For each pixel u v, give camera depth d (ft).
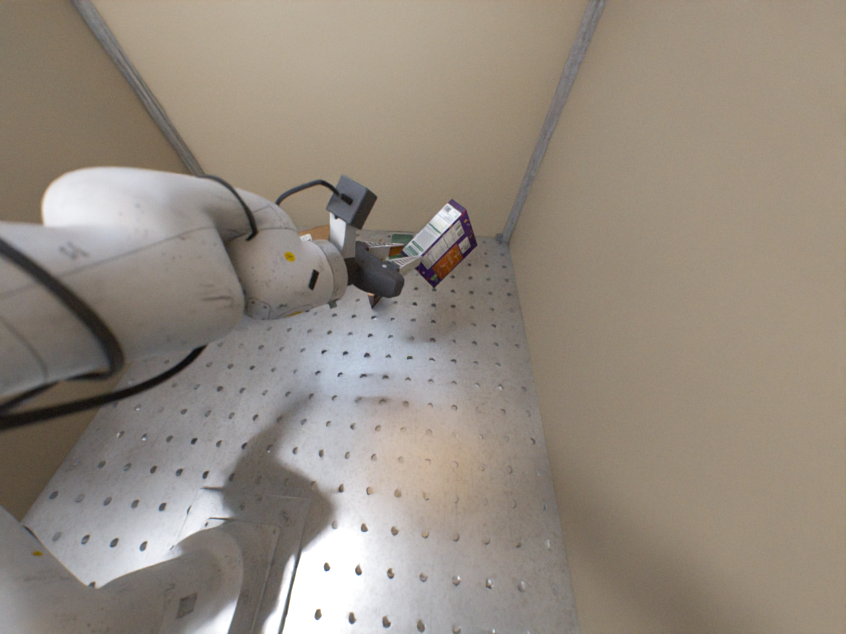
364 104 1.810
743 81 0.699
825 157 0.543
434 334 2.051
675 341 0.842
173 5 1.478
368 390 1.804
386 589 1.266
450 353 1.962
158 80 1.781
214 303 0.568
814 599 0.516
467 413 1.723
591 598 1.135
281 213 0.842
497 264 2.472
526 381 1.845
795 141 0.590
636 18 1.100
